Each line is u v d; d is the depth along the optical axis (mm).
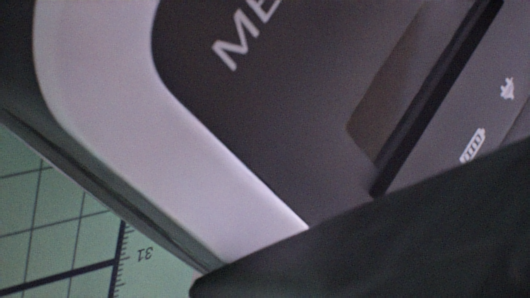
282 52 139
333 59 147
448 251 90
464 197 94
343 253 114
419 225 99
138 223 187
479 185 93
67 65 122
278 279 130
